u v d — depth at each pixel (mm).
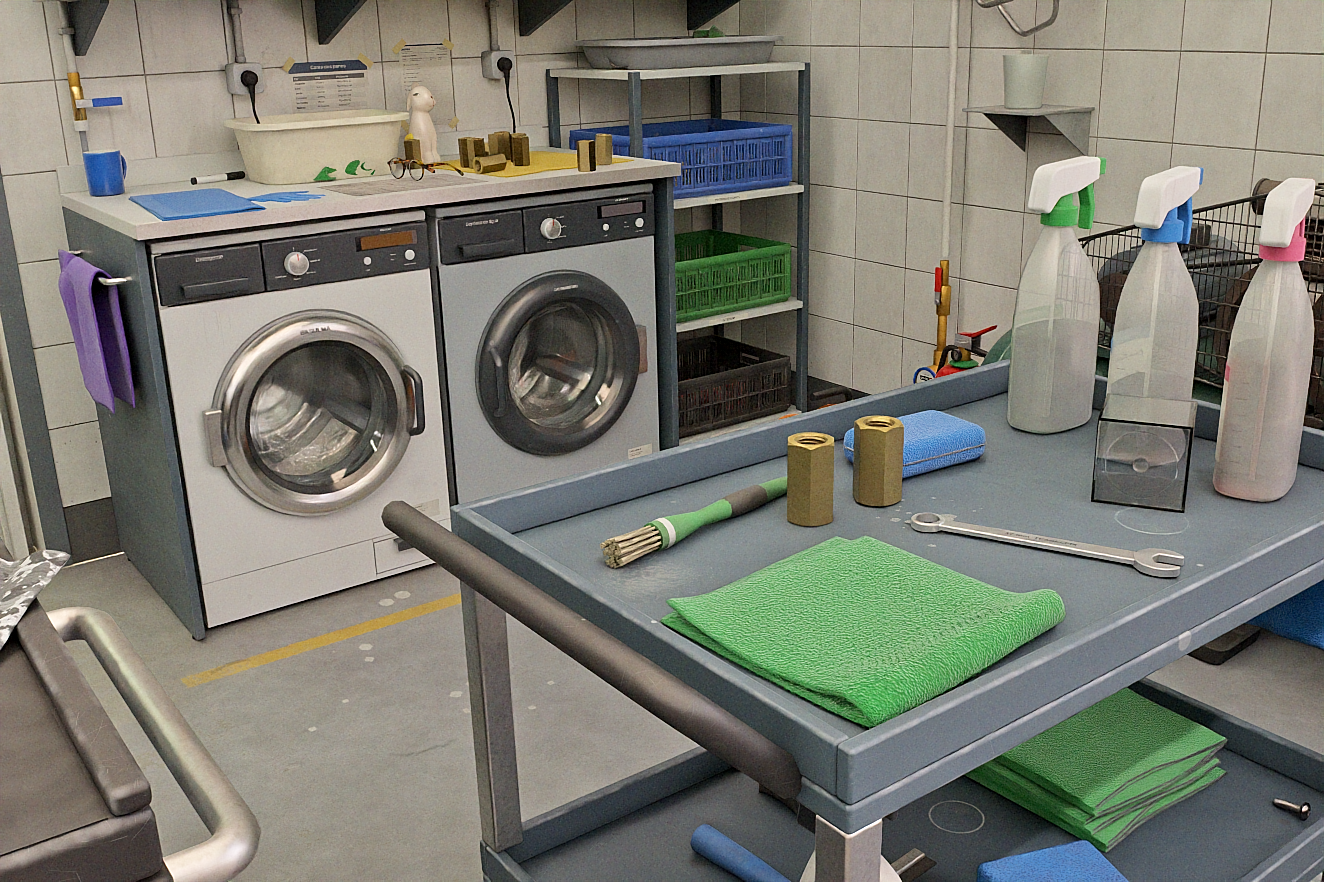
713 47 3375
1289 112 2589
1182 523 1037
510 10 3431
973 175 3294
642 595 934
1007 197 3221
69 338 2962
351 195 2667
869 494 1085
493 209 2879
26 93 2779
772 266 3668
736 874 1109
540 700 2432
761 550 1007
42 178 2842
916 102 3397
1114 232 2481
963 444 1168
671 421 3311
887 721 696
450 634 2701
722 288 3576
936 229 3436
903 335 3620
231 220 2467
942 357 3246
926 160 3413
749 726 683
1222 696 2376
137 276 2429
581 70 3378
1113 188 2966
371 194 2666
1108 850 1134
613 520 1074
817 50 3655
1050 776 1173
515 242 2929
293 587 2816
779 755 696
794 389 4060
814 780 698
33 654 571
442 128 3398
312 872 1949
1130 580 937
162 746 667
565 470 3183
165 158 2974
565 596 890
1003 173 3215
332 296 2702
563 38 3548
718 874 1123
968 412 1335
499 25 3422
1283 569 922
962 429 1175
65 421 3002
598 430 3154
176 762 650
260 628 2747
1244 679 2433
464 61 3388
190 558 2619
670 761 1233
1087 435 1254
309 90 3153
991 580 944
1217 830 1160
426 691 2474
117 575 3029
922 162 3426
